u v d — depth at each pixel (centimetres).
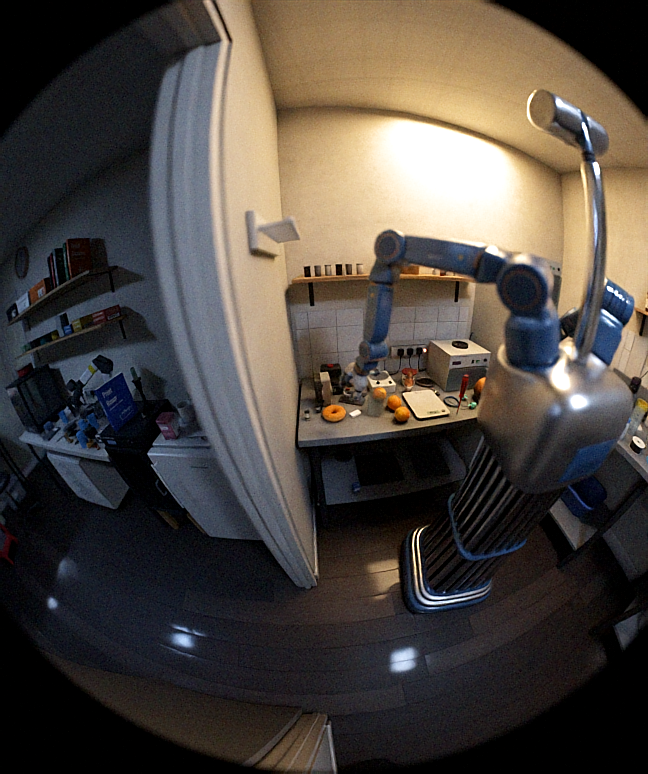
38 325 97.0
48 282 73.1
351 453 154.1
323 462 148.4
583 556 61.4
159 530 117.1
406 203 98.9
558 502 91.9
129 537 104.6
